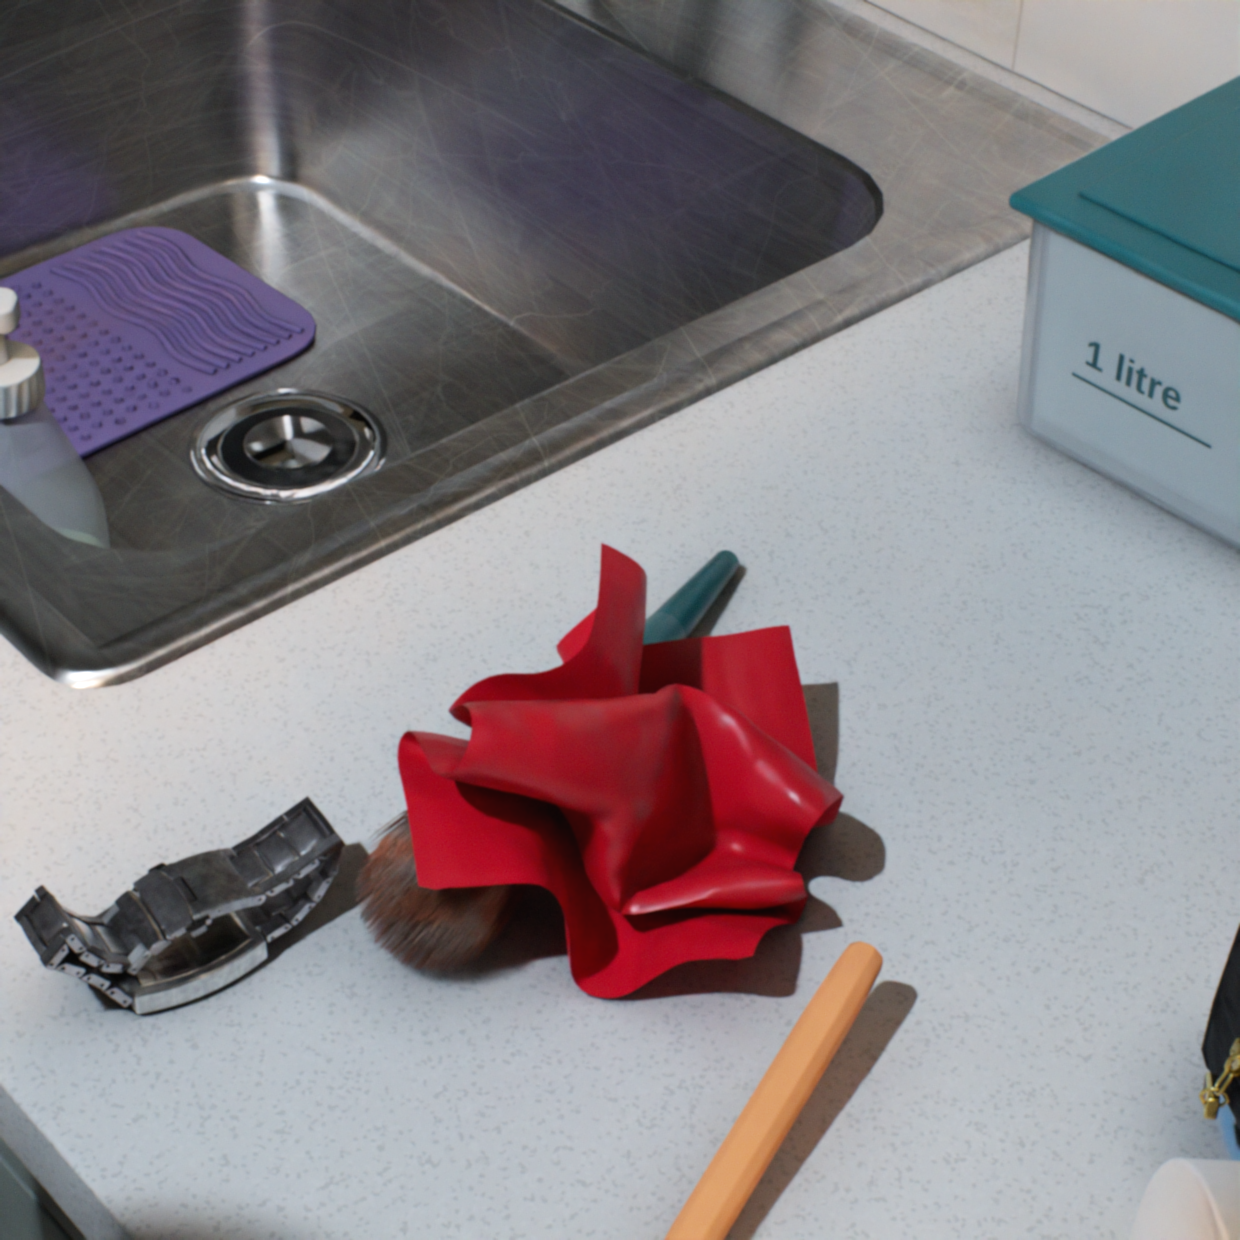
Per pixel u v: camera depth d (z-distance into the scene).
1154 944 0.659
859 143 0.995
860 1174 0.598
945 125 1.008
